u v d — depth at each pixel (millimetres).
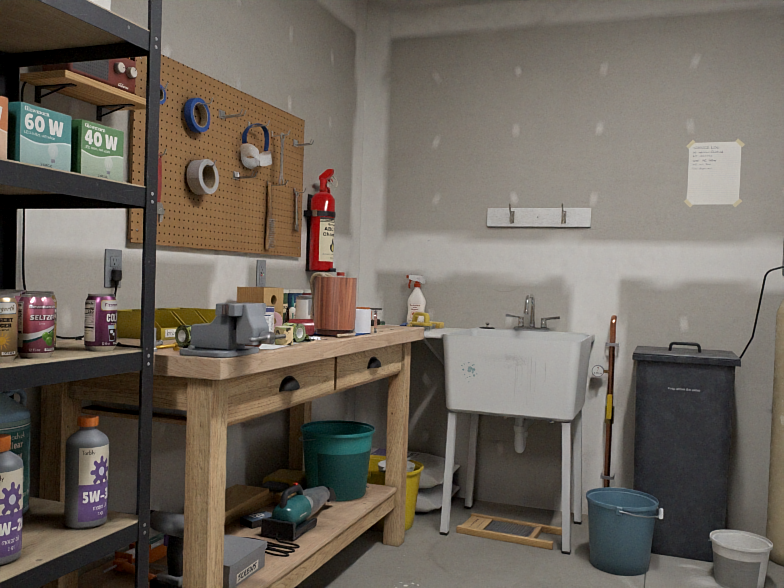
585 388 3359
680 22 3384
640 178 3453
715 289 3349
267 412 2041
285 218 3130
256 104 2878
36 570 1385
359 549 3003
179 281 2506
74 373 1454
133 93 2059
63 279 2027
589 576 2801
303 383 2207
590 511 2896
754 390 3300
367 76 3914
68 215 2034
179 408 1803
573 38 3548
